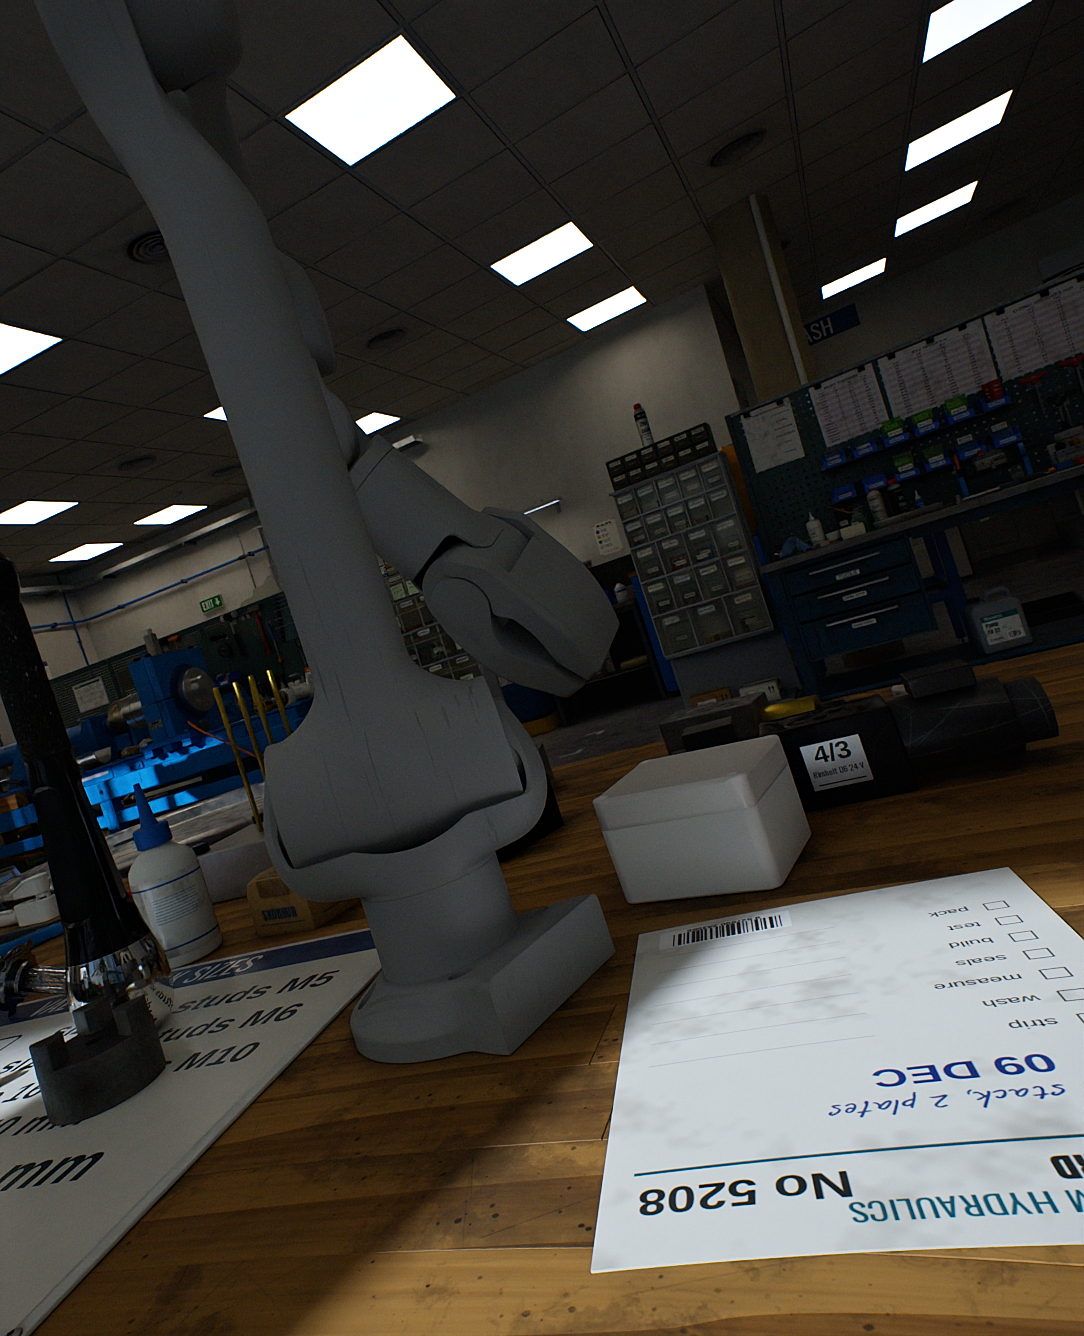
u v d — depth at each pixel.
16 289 4.566
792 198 6.870
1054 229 9.903
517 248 5.971
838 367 10.739
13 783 4.203
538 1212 0.269
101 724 4.638
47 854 0.534
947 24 5.234
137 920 0.540
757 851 0.446
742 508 5.389
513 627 0.650
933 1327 0.201
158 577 10.800
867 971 0.344
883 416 5.127
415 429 9.292
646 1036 0.344
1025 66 6.198
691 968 0.388
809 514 5.139
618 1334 0.221
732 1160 0.264
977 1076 0.270
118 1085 0.450
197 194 0.406
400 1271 0.265
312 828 0.400
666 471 5.337
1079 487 4.301
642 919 0.461
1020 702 0.519
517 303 6.942
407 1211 0.290
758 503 5.419
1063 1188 0.225
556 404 8.704
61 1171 0.402
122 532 10.004
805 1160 0.256
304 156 4.219
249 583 10.323
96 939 0.523
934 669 0.540
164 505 9.411
